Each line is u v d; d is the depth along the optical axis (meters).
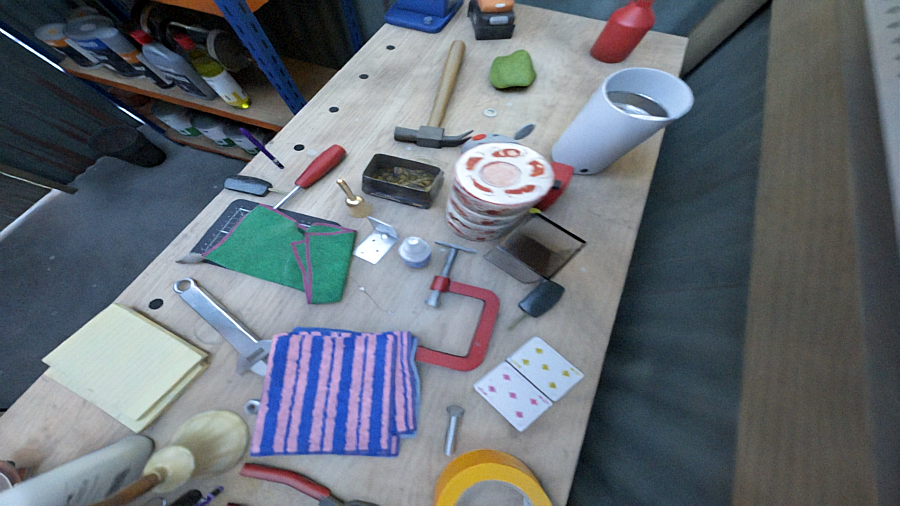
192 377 0.316
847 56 0.286
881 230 0.208
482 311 0.355
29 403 0.312
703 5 0.597
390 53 0.551
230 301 0.360
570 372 0.328
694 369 0.330
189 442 0.267
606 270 0.385
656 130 0.329
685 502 0.273
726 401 0.275
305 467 0.294
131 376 0.309
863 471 0.153
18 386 1.058
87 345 0.317
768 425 0.199
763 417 0.204
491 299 0.356
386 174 0.436
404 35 0.574
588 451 0.402
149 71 0.902
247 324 0.349
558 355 0.335
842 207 0.222
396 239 0.395
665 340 0.373
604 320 0.359
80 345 0.317
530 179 0.272
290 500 0.284
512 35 0.571
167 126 1.440
